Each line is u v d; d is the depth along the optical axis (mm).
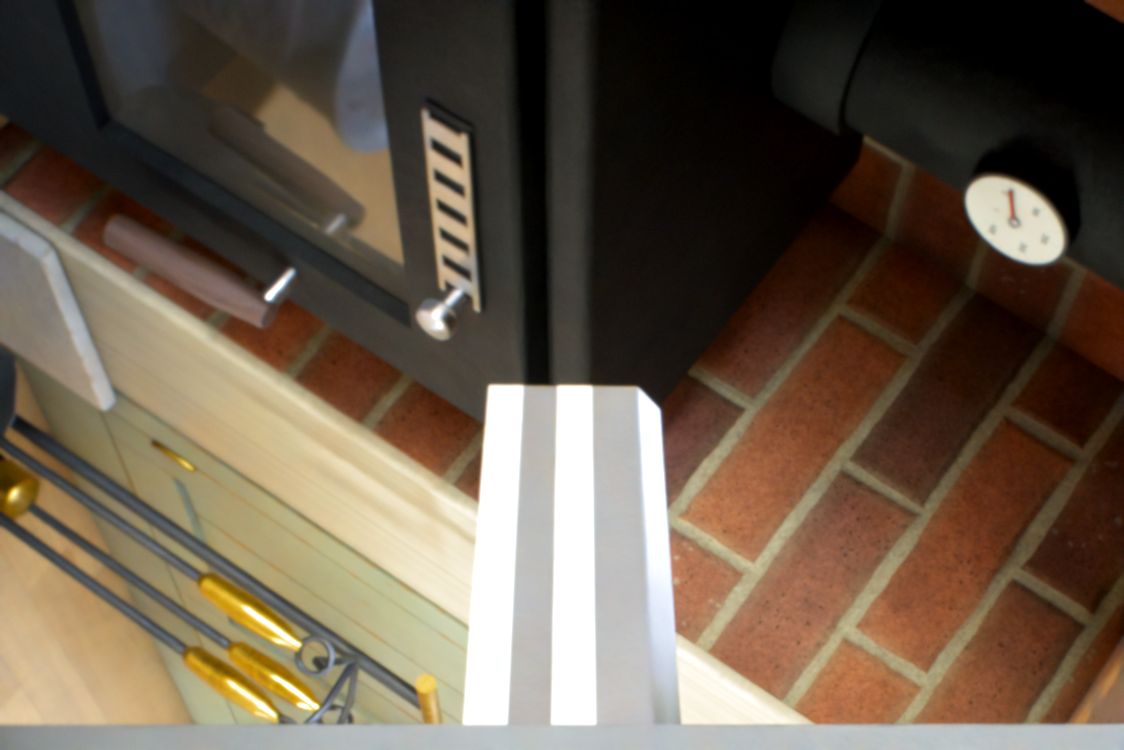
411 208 1060
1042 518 1472
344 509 1597
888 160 1467
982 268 1508
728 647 1417
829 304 1521
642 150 981
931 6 1034
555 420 168
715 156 1087
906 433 1487
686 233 1123
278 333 1476
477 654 141
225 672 1454
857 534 1455
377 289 1197
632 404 171
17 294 1591
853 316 1519
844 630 1428
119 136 1222
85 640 2278
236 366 1477
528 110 932
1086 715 748
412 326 1184
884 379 1502
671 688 141
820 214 1549
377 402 1462
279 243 1203
